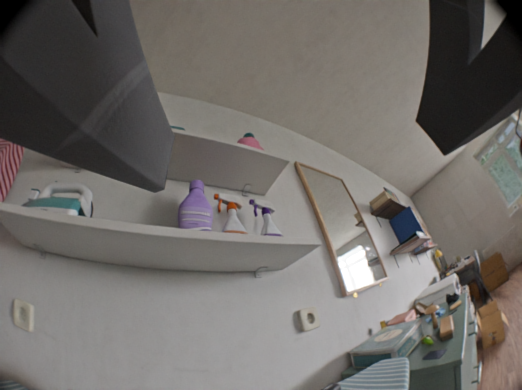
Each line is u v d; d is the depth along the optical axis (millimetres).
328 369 448
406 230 1232
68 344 182
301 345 474
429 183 2605
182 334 363
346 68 985
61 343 170
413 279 1103
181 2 464
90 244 266
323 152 1524
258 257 454
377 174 2181
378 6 477
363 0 468
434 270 1605
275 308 520
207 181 658
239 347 404
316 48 857
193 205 485
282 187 896
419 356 281
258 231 668
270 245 399
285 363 419
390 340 394
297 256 508
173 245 323
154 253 341
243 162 615
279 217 762
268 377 375
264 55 891
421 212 2761
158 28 568
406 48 726
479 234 1550
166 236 292
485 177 1433
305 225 811
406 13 439
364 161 1927
